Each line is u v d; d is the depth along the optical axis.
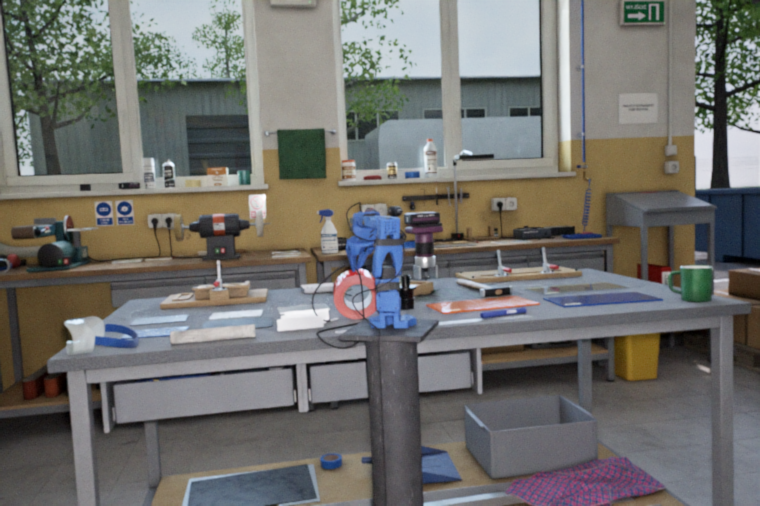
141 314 2.021
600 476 2.211
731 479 1.844
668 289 2.050
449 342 1.665
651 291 2.026
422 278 3.674
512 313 1.744
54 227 3.603
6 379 3.935
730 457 1.838
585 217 4.521
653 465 2.759
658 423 3.233
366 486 2.225
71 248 3.559
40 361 3.961
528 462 2.255
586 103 4.453
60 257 3.385
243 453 3.079
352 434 3.256
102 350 1.540
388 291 1.506
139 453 3.144
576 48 4.407
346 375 1.687
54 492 2.765
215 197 4.064
